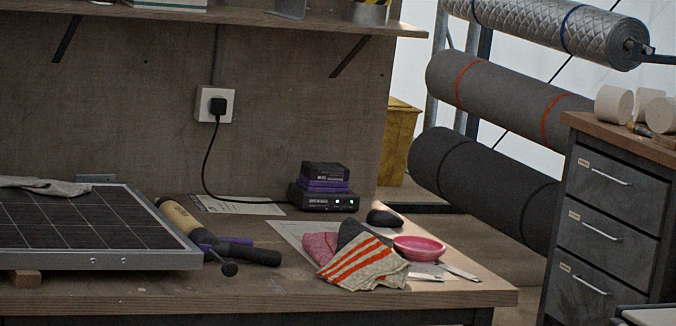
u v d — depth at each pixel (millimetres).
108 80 3174
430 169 6500
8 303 2408
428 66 6616
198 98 3255
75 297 2459
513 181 5932
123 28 3157
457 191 6275
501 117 6022
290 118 3393
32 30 3067
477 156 6259
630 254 4644
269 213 3202
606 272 5166
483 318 2882
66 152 3175
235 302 2597
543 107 5726
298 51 3356
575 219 4947
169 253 2586
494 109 6060
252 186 3397
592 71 6720
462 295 2810
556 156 6989
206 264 2752
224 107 3242
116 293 2501
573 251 4952
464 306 2820
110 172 3233
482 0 6206
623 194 4691
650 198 4554
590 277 4851
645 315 2117
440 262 2968
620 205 4705
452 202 6405
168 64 3225
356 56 3425
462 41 7871
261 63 3324
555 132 5621
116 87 3186
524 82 5964
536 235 5679
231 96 3268
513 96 5936
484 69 6246
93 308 2479
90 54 3139
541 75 7129
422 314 2824
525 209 5764
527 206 5758
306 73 3380
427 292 2773
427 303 2779
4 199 2791
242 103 3330
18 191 2866
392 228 3220
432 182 6504
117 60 3170
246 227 3062
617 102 4825
